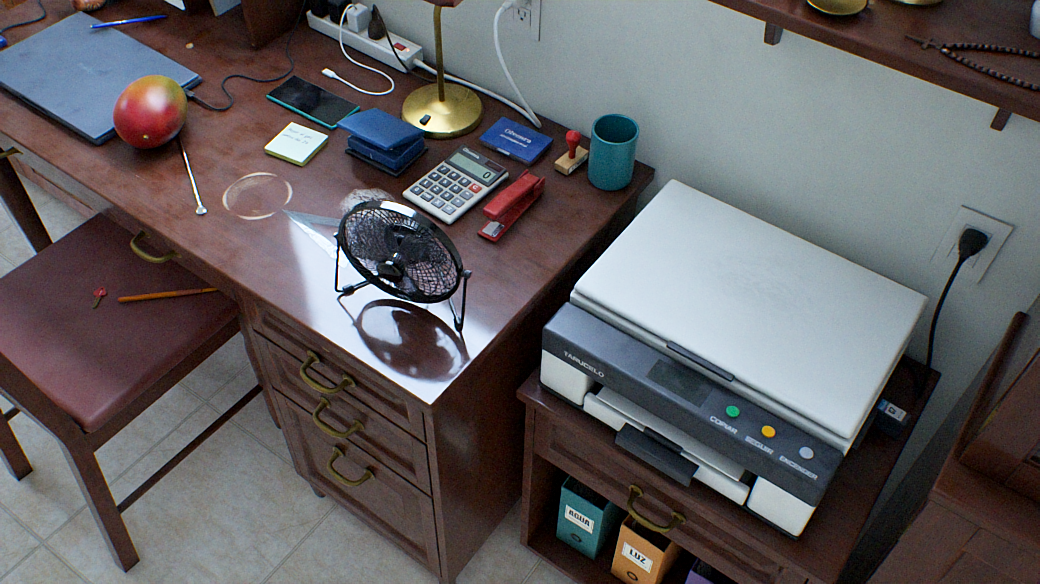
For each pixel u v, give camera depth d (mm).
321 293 1332
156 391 1649
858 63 1209
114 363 1606
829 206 1383
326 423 1580
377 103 1623
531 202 1455
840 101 1260
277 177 1493
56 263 1756
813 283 1304
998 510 1080
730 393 1214
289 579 1834
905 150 1248
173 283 1728
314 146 1528
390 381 1234
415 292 1252
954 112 1173
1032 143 1139
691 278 1307
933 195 1266
